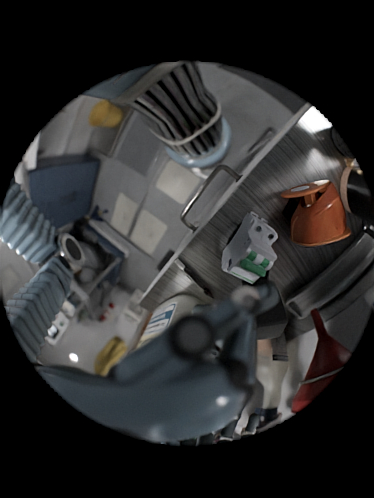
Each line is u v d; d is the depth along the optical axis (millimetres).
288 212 138
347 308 116
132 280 1963
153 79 73
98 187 1174
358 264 113
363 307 75
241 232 150
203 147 483
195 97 173
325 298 179
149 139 806
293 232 119
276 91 275
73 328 1146
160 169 960
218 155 632
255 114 505
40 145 291
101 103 420
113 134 781
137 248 1536
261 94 355
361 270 104
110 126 685
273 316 118
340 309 133
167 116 217
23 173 246
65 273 161
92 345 1183
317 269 164
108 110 473
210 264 220
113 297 1899
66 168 609
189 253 218
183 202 1091
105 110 539
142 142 828
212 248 201
